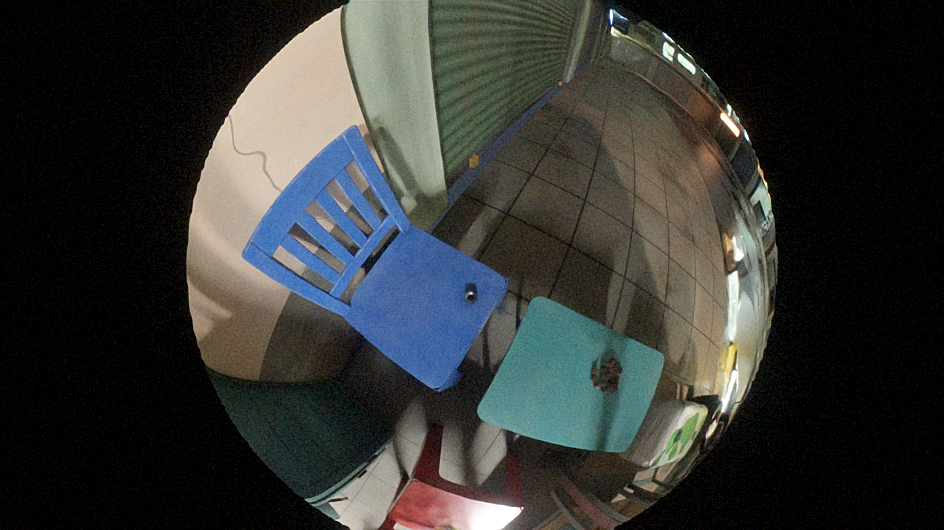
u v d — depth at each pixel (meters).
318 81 0.201
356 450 0.424
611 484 0.534
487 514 0.284
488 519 0.270
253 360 0.280
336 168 0.328
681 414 0.361
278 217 0.253
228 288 0.193
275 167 0.240
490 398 0.493
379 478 0.575
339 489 0.217
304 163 0.309
